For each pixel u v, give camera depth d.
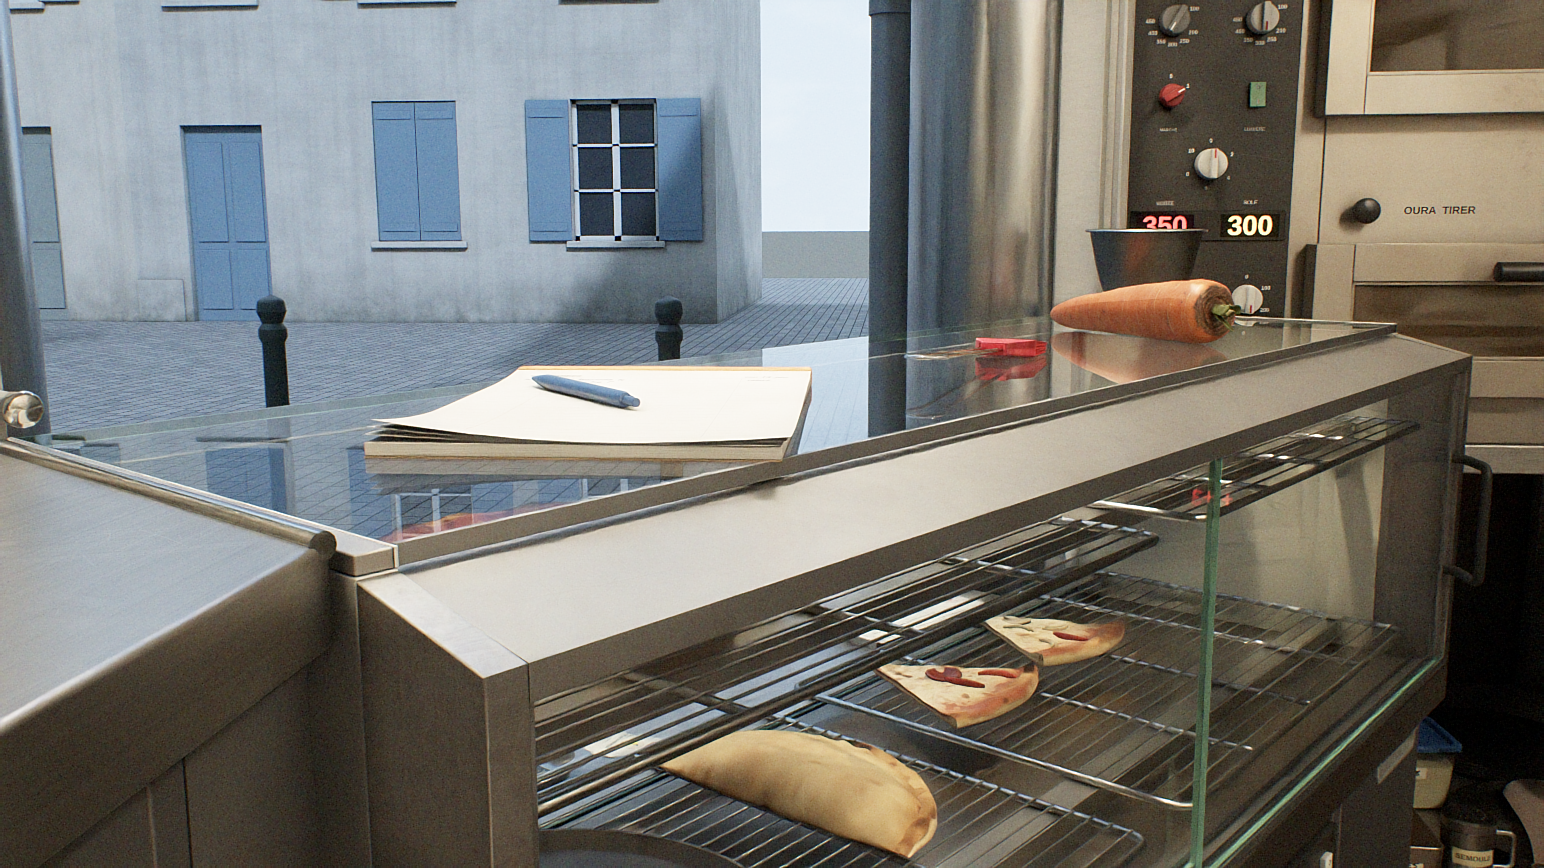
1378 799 1.332
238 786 0.434
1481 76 1.618
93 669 0.331
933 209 1.722
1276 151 1.694
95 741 0.329
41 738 0.308
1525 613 2.625
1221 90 1.688
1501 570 2.743
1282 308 1.725
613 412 0.736
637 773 0.522
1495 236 1.689
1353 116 1.667
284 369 4.521
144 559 0.436
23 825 0.302
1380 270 1.665
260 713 0.443
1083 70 1.636
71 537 0.467
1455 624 2.771
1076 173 1.660
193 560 0.434
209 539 0.463
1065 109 1.659
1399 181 1.689
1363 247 1.662
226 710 0.393
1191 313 1.172
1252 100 1.680
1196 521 0.950
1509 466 1.734
